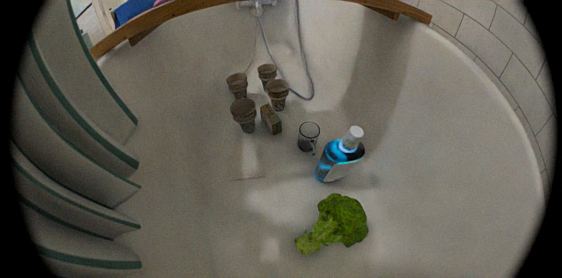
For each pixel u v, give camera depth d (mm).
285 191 428
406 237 267
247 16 701
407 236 265
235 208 397
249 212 392
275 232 362
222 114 598
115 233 103
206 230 337
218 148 509
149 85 280
